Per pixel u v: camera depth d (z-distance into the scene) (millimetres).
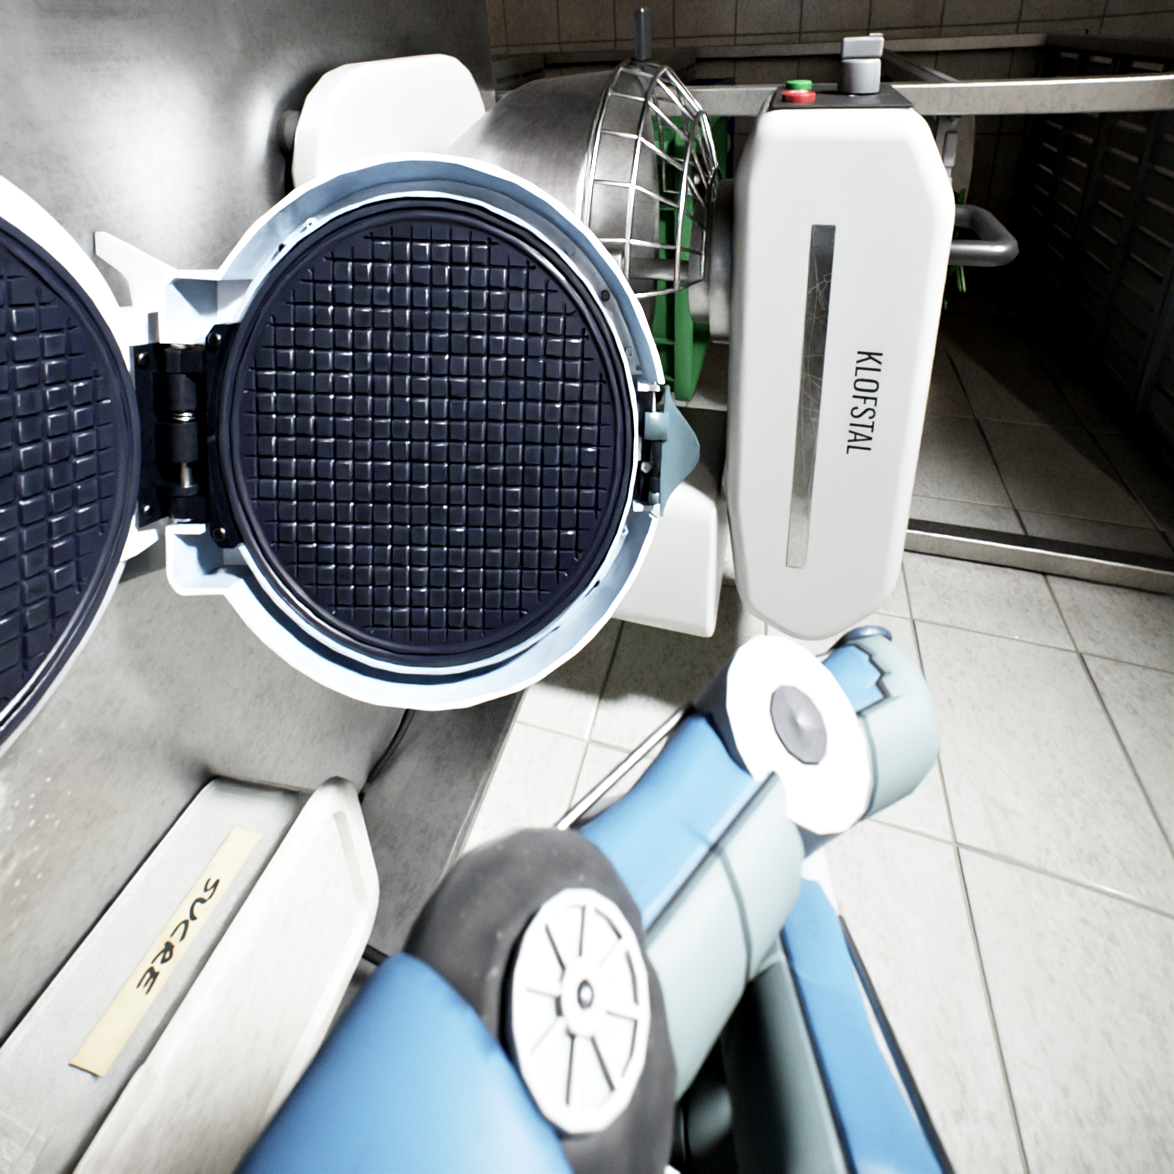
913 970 429
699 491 471
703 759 105
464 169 276
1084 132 1158
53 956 308
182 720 360
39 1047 288
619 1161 68
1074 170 1187
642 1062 72
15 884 290
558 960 73
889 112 347
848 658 134
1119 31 1308
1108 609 668
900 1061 101
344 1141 62
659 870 89
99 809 320
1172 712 573
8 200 227
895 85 586
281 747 435
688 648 651
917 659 627
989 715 574
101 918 327
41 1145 264
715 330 437
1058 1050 400
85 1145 280
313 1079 69
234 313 293
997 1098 384
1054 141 1285
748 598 477
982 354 1160
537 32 1644
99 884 324
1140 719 568
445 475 289
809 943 111
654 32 1563
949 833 495
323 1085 67
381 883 472
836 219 364
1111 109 546
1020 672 609
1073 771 532
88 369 247
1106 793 518
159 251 329
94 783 317
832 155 353
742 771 103
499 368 285
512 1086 65
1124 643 634
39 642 238
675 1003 80
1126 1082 390
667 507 472
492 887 79
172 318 273
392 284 280
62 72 283
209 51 350
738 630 667
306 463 285
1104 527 770
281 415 283
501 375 285
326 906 368
